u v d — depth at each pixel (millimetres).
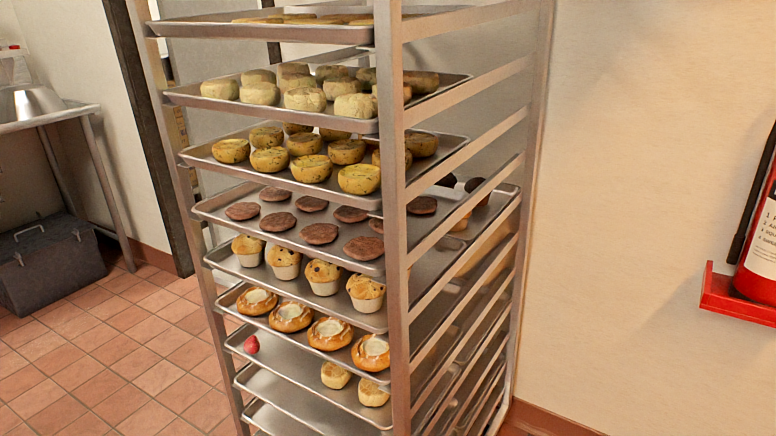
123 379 1945
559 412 1539
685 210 1101
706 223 1088
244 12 956
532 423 1610
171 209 2420
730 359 1179
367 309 842
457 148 857
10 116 2075
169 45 2228
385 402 961
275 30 651
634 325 1281
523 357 1530
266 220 912
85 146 2608
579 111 1141
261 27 661
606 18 1035
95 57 2202
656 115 1057
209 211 980
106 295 2474
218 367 1981
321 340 926
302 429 1185
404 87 756
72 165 2794
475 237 1037
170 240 2486
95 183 2722
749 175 1007
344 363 871
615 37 1040
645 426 1386
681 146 1054
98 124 2434
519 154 1147
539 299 1411
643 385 1337
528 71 1169
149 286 2534
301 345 919
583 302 1337
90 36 2156
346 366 865
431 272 958
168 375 1953
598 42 1062
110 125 2372
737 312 983
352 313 853
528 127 1161
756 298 971
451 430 1164
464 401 1244
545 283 1379
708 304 1008
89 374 1977
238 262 1023
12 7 2433
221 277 2580
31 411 1815
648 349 1286
